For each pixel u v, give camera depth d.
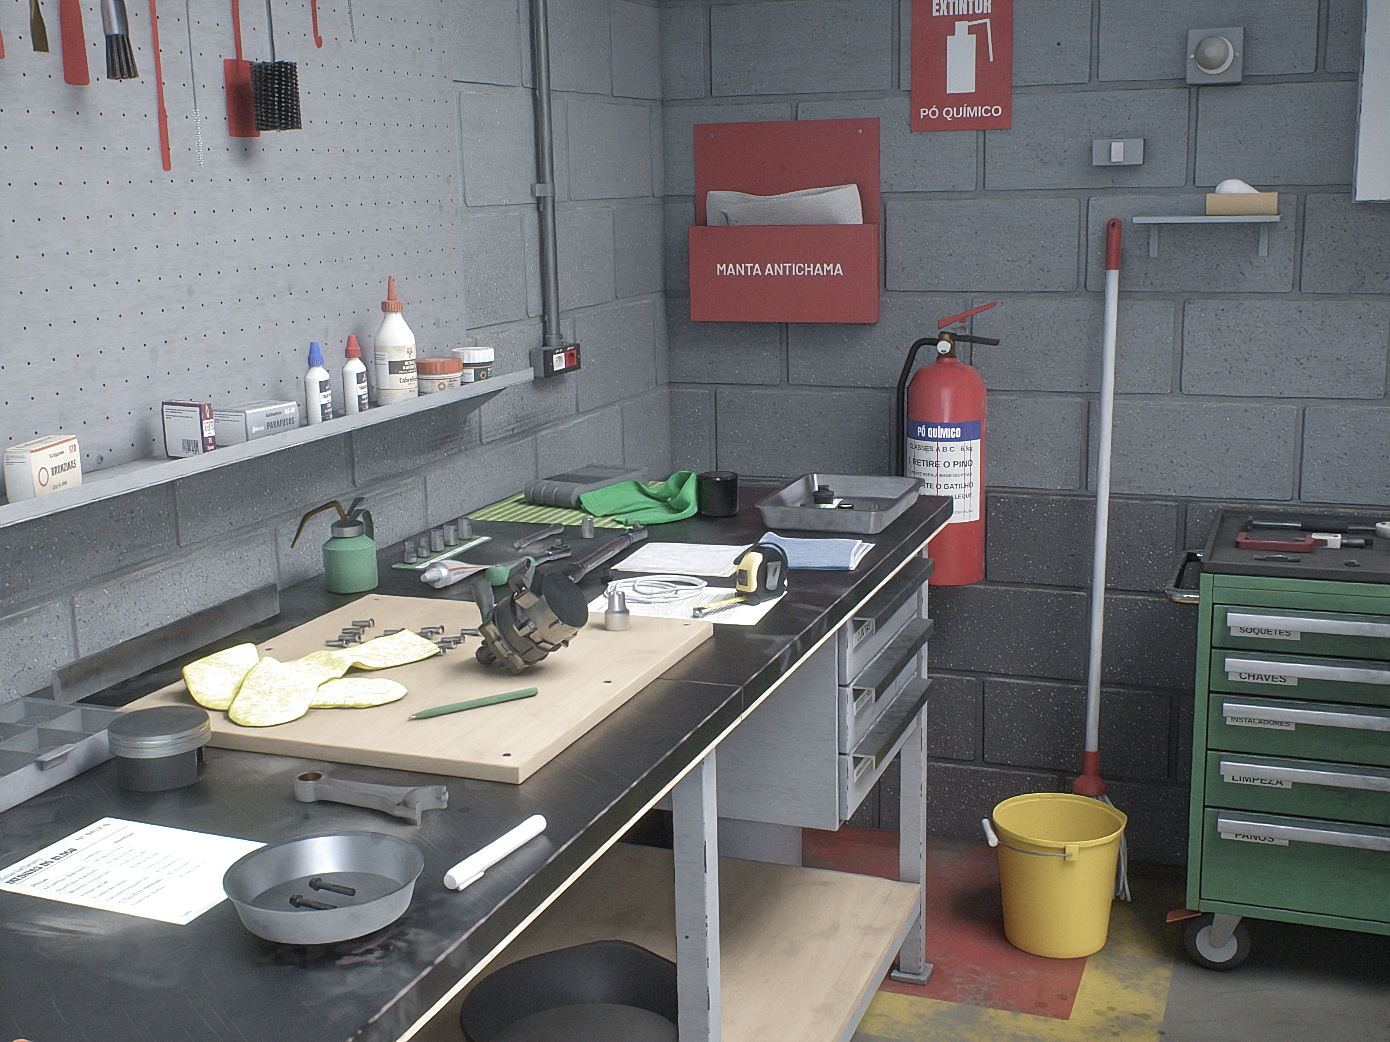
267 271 2.160
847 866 3.423
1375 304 3.044
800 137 3.363
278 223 2.177
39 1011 1.112
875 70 3.285
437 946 1.193
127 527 1.962
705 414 3.565
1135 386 3.229
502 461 2.862
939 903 3.241
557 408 3.058
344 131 2.312
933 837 3.562
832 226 3.326
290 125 2.070
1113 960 2.993
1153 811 3.389
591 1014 2.458
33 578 1.821
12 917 1.257
